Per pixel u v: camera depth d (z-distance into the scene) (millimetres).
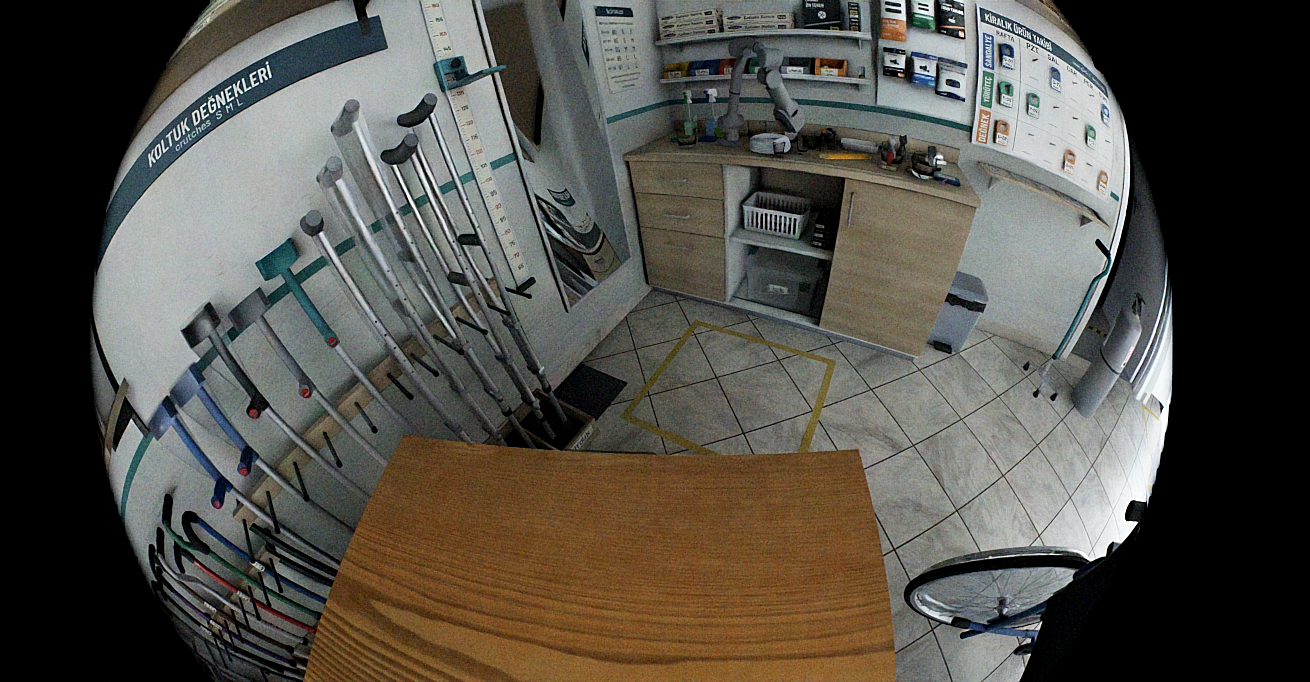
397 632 318
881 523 958
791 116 1102
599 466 485
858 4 851
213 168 400
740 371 1588
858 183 1077
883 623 260
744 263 1897
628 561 380
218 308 509
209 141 362
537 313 1460
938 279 1082
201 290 458
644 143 1704
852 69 1143
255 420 634
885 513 979
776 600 315
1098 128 406
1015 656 389
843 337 1595
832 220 1333
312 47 475
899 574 814
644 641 307
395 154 660
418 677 274
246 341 591
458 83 783
